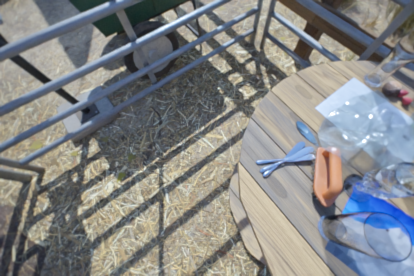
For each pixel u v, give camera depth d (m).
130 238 1.014
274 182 0.519
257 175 0.527
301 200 0.499
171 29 0.978
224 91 1.392
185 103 1.353
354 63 0.685
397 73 0.665
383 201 0.497
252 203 0.497
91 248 0.998
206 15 1.733
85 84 1.428
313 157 0.529
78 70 0.853
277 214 0.486
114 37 1.627
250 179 0.522
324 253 0.452
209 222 1.044
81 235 1.022
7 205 1.085
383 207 0.492
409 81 0.651
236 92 1.388
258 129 0.583
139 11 1.111
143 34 1.103
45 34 0.682
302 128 0.582
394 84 0.605
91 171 1.161
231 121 1.293
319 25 1.179
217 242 1.005
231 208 1.034
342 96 0.629
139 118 1.307
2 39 0.826
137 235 1.020
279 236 0.466
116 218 1.054
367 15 1.708
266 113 0.605
